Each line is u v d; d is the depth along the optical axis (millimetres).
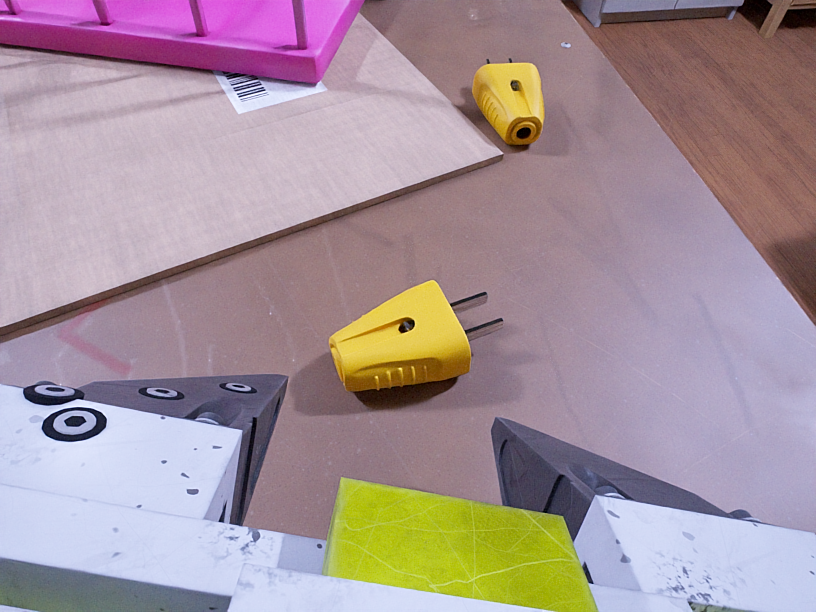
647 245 243
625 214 255
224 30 303
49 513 64
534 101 274
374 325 188
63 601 60
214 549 65
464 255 236
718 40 2134
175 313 213
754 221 1513
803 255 1440
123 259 223
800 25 2242
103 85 298
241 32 302
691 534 89
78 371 197
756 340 214
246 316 213
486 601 54
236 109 288
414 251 237
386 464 180
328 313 216
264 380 140
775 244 1462
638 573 78
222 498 82
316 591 51
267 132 277
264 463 178
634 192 265
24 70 305
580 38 354
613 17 2172
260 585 50
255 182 254
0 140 267
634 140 290
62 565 58
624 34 2134
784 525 171
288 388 195
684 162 280
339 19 316
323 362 202
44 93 292
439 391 196
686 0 2121
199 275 225
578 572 61
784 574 85
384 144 273
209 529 67
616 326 216
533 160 277
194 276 225
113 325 209
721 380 203
